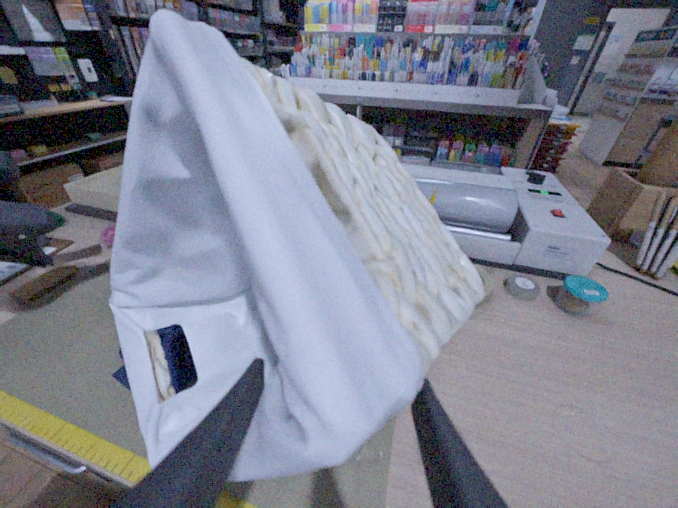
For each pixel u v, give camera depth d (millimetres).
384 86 1814
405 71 1728
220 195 167
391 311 79
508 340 426
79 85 2132
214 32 107
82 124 2248
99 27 2057
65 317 438
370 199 132
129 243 184
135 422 318
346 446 53
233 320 267
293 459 61
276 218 67
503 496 274
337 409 54
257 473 78
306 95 145
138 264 203
